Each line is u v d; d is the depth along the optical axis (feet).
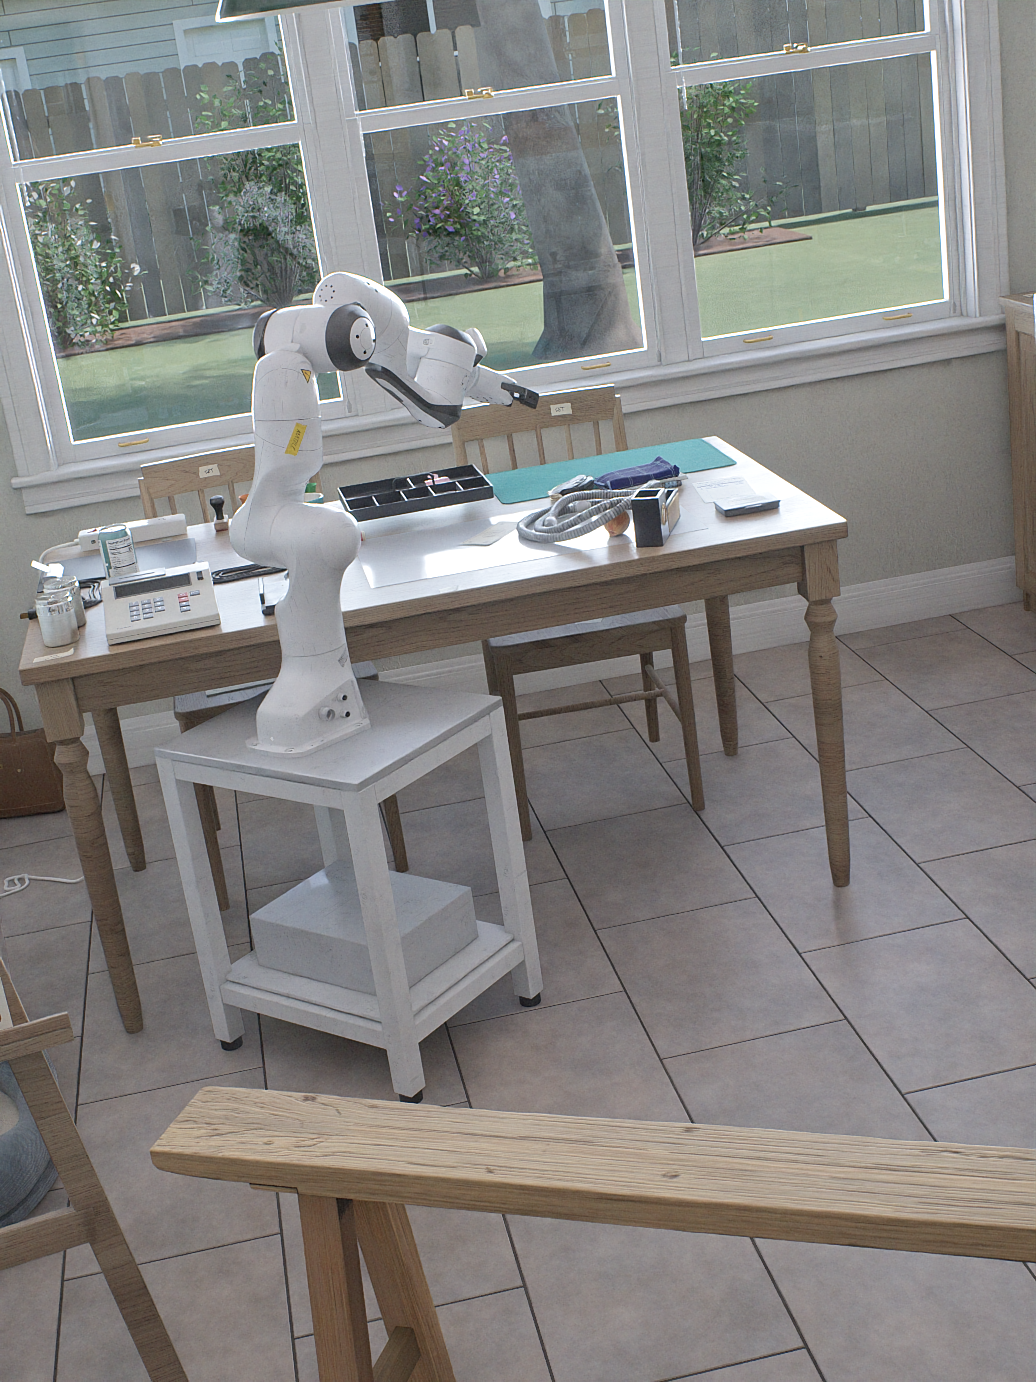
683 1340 7.971
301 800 9.654
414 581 10.873
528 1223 8.902
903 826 12.517
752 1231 6.150
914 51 15.097
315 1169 6.667
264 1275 8.788
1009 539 16.433
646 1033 10.431
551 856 12.809
